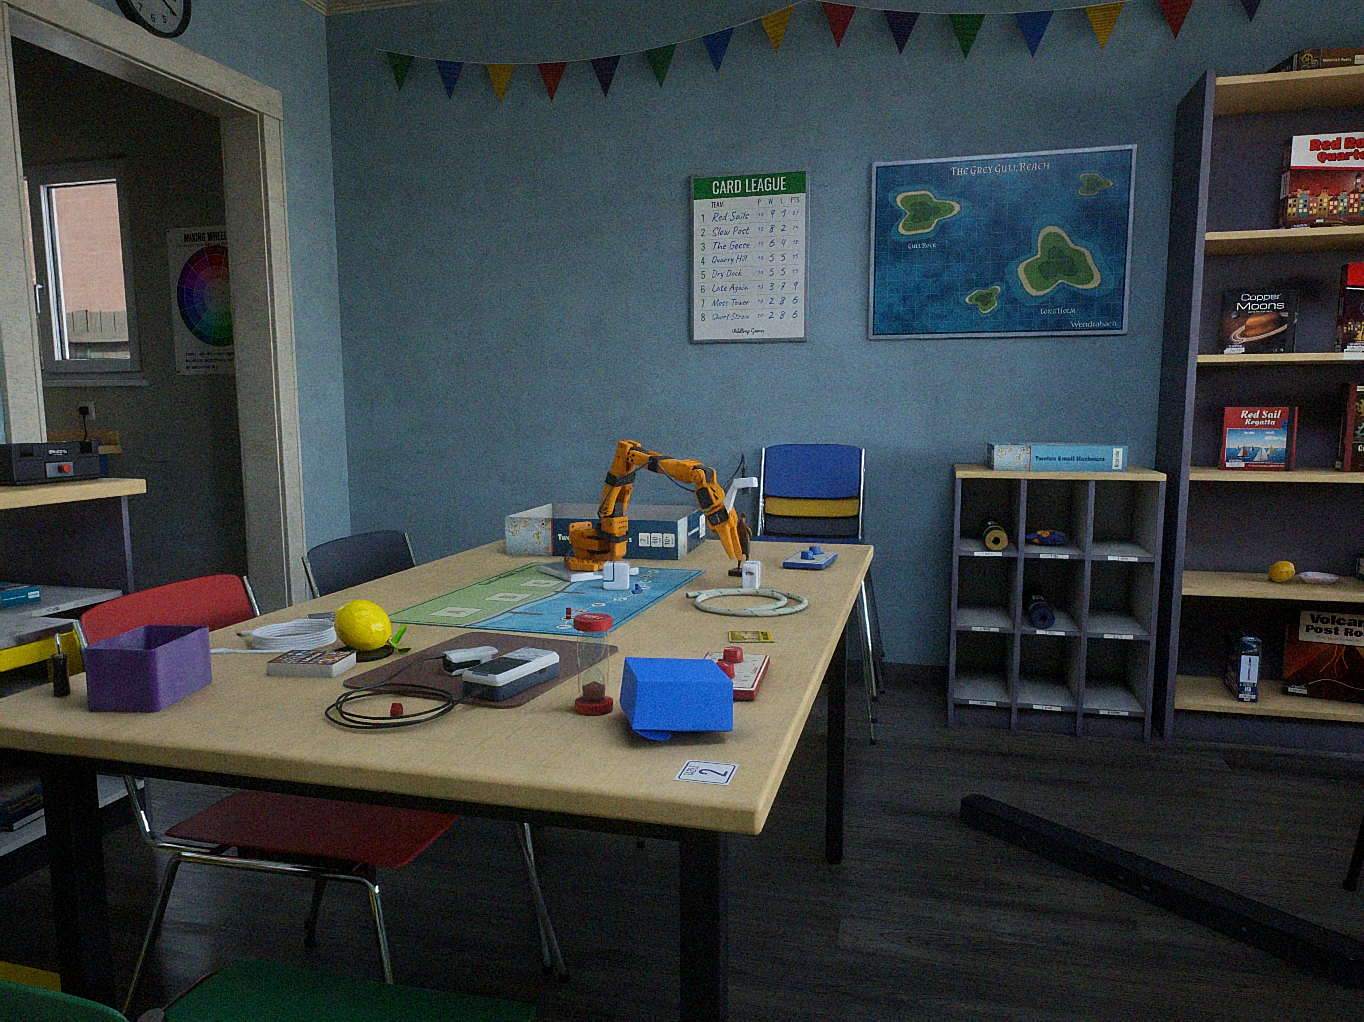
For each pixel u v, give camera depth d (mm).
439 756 900
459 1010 996
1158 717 3105
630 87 3581
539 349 3810
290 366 3702
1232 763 2842
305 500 3843
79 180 4328
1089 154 3189
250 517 3740
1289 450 2962
